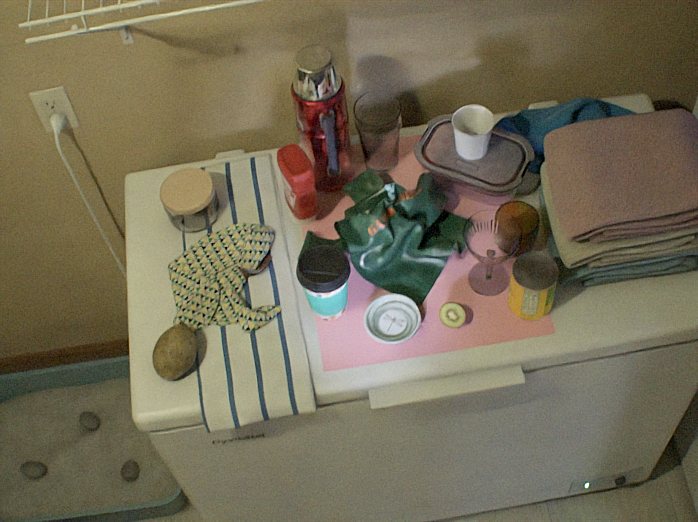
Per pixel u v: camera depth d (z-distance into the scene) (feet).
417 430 6.037
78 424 8.172
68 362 8.681
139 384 5.459
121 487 7.826
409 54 6.150
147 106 6.188
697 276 5.578
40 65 5.741
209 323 5.611
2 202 6.749
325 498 6.824
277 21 5.756
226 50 5.890
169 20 5.618
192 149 6.602
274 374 5.423
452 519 7.738
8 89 5.859
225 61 5.966
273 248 5.876
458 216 5.866
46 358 8.567
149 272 5.860
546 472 7.073
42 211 6.904
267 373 5.430
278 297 5.690
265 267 5.752
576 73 6.515
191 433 5.602
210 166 6.252
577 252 5.308
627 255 5.327
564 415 6.205
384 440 6.093
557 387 5.817
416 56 6.174
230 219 6.018
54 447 8.065
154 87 6.057
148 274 5.853
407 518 7.472
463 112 5.744
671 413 6.492
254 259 5.772
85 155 6.482
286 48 5.953
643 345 5.487
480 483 7.045
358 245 5.584
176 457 5.862
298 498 6.747
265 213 6.020
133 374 5.503
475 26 6.022
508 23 6.038
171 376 5.342
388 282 5.674
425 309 5.590
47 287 7.710
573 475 7.232
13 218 6.917
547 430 6.375
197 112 6.308
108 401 8.281
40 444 8.088
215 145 6.604
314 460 6.203
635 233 5.180
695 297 5.505
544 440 6.520
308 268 5.278
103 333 8.420
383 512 7.265
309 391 5.343
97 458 7.984
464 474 6.832
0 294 7.692
